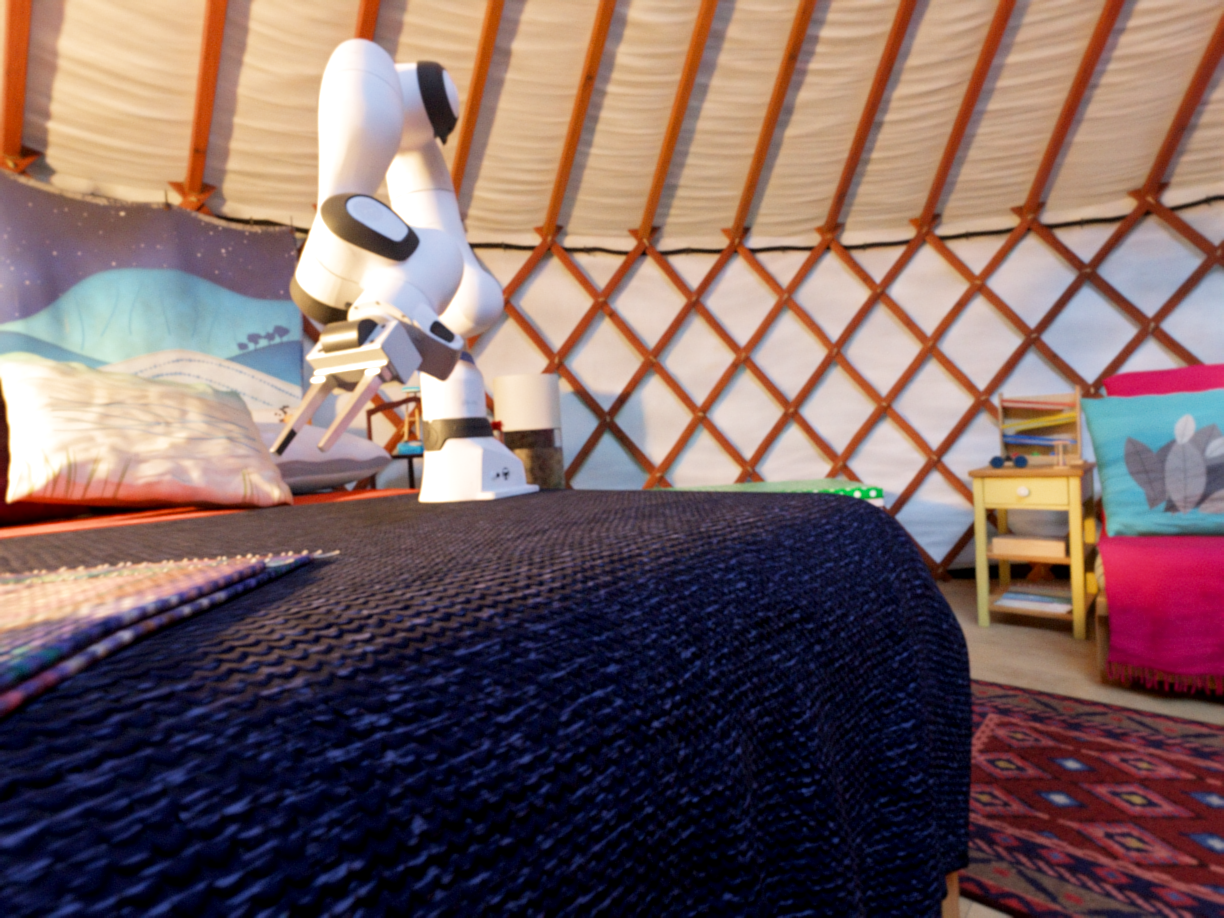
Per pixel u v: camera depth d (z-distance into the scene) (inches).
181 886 9.60
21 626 12.76
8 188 67.16
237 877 10.03
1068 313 110.58
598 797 15.07
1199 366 80.82
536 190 99.38
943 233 114.57
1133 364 108.01
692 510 30.98
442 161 44.32
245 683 12.27
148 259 75.19
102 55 66.03
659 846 16.53
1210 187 103.19
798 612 23.79
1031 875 40.69
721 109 91.73
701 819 17.70
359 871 11.12
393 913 11.29
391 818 11.80
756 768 20.36
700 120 93.17
